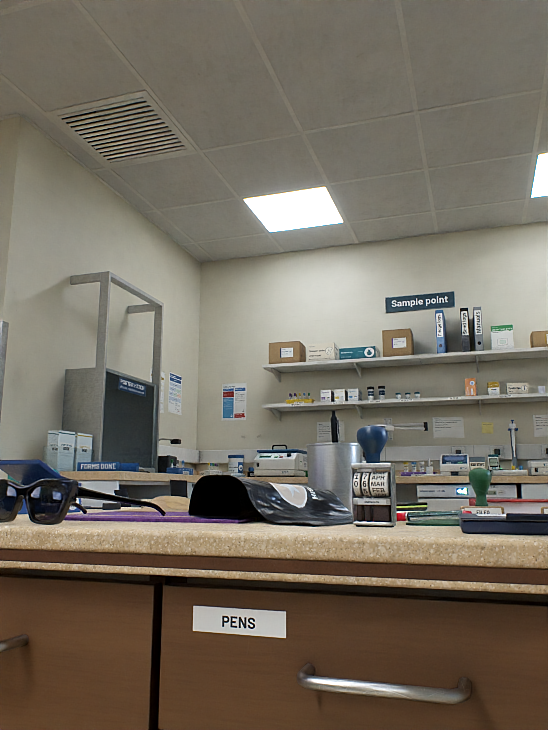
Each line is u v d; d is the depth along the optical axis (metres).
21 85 2.948
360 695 0.518
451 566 0.490
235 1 2.434
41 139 3.329
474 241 4.545
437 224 4.479
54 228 3.391
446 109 3.127
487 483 0.786
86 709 0.592
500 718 0.483
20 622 0.631
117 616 0.599
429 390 4.451
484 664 0.494
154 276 4.442
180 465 4.660
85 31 2.600
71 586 0.620
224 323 5.059
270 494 0.716
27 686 0.616
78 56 2.750
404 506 1.044
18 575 0.652
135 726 0.574
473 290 4.482
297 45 2.679
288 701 0.535
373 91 2.987
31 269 3.193
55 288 3.370
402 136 3.366
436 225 4.488
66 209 3.503
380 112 3.153
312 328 4.814
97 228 3.788
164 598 0.588
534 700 0.479
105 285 3.412
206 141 3.419
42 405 3.214
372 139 3.396
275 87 2.959
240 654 0.556
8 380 2.989
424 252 4.647
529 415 4.213
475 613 0.502
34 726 0.605
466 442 4.308
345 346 4.705
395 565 0.503
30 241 3.198
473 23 2.551
